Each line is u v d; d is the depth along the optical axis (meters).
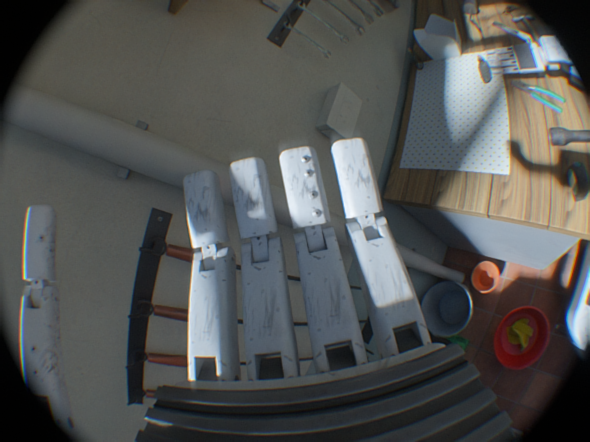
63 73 0.186
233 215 0.432
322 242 0.079
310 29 0.447
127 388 0.324
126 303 0.328
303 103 0.476
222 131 0.390
